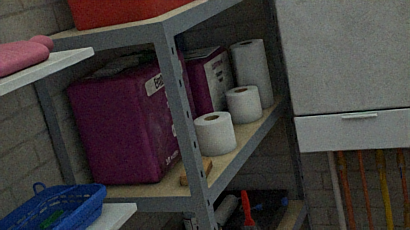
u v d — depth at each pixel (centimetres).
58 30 153.7
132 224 178.3
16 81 101.0
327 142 173.4
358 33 158.7
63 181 150.5
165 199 138.4
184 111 127.8
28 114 140.8
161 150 147.8
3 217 131.3
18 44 117.1
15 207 134.7
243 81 189.0
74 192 134.3
